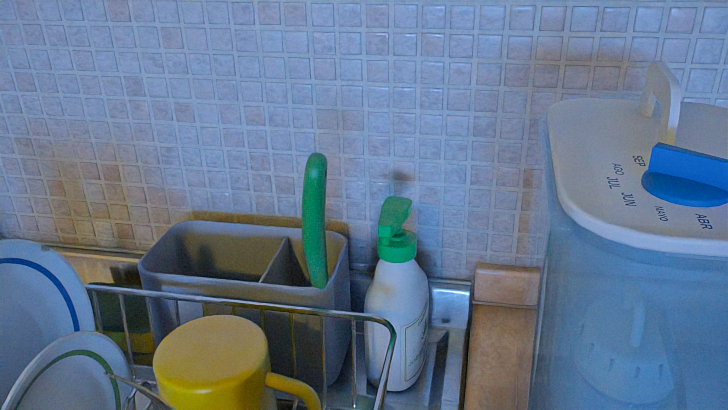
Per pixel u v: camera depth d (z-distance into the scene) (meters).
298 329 0.522
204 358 0.429
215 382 0.410
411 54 0.509
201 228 0.603
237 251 0.607
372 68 0.521
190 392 0.407
